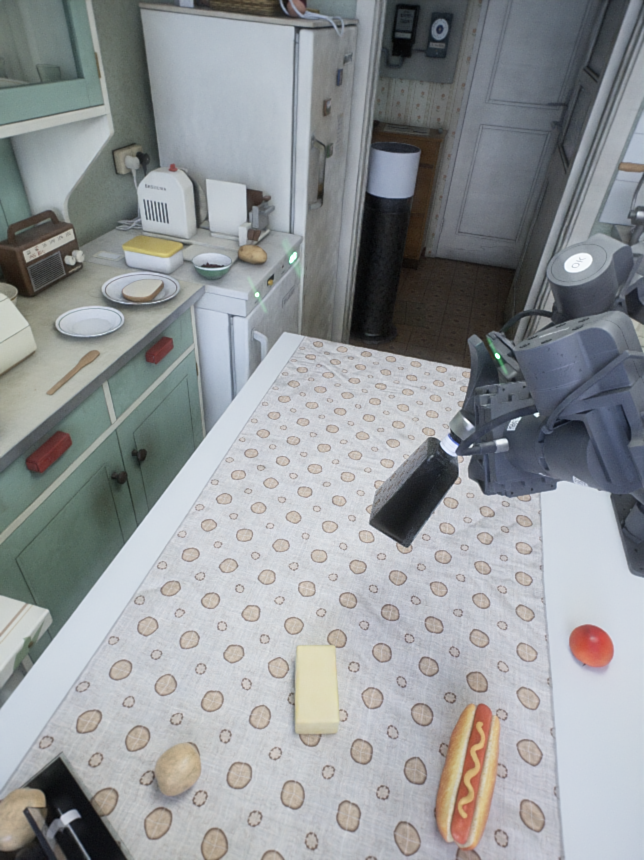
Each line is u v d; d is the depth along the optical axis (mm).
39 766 637
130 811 608
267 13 1614
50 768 625
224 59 1639
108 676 720
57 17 1145
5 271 1290
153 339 1326
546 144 3500
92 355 1136
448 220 3933
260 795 626
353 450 1113
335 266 2477
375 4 1947
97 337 1205
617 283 529
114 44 1647
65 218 1426
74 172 1338
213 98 1711
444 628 807
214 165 1833
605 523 1001
